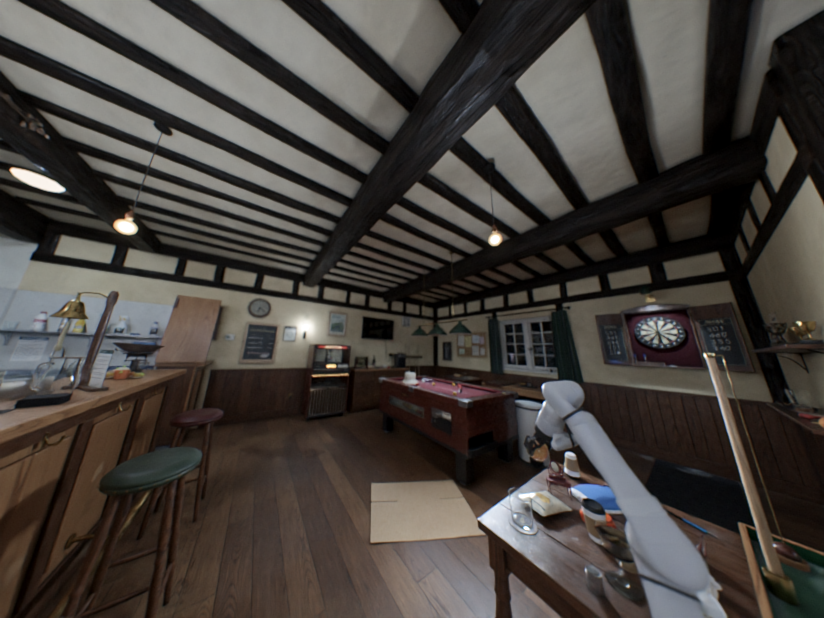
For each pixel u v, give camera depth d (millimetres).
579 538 713
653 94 1288
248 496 1841
